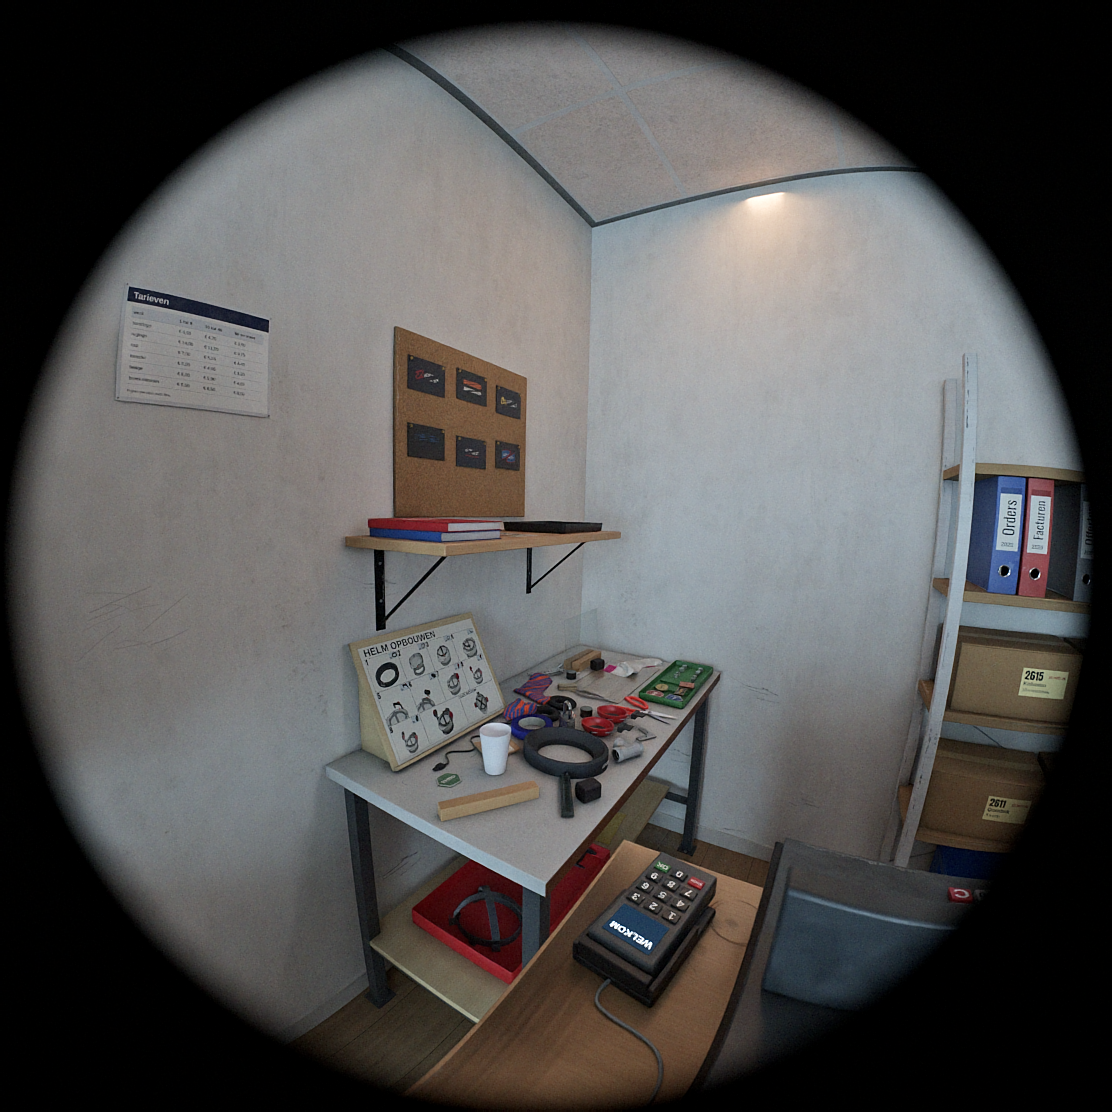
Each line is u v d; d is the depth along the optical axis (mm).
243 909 956
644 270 1916
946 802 1249
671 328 1885
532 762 1156
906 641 1545
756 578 1808
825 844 1736
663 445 1954
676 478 1938
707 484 1874
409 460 1276
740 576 1839
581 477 2129
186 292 779
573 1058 363
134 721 775
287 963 1048
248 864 971
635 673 1832
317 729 1116
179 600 837
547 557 1943
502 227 1513
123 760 756
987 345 1311
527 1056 364
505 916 1295
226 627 918
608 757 1209
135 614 772
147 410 757
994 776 1189
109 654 737
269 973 1002
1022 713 1121
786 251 1617
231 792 939
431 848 1492
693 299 1823
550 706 1516
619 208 1855
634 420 2011
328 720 1141
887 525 1549
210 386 843
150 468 773
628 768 1157
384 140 1082
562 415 1944
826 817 1730
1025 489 1100
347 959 1213
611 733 1341
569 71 1140
